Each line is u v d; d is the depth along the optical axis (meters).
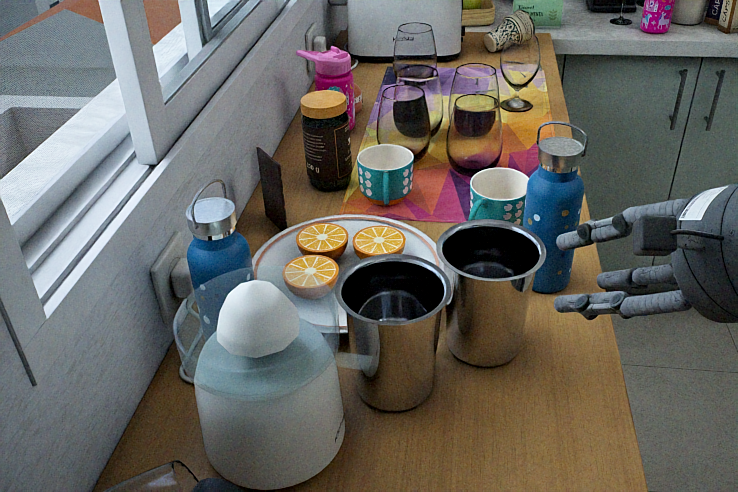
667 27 1.825
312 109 1.095
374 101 1.481
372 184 1.100
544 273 0.918
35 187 0.883
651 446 1.860
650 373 2.077
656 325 2.248
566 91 1.943
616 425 0.752
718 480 1.766
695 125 1.946
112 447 0.751
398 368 0.730
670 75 1.877
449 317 0.816
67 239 0.740
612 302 0.573
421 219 1.097
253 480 0.680
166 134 0.871
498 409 0.776
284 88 1.362
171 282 0.856
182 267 0.852
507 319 0.780
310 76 1.574
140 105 0.809
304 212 1.127
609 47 1.819
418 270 0.771
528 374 0.818
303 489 0.699
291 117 1.427
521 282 0.754
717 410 1.953
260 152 1.048
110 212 0.768
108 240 0.711
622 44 1.810
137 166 0.870
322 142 1.121
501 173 1.073
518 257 0.827
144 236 0.800
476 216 1.044
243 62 1.120
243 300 0.628
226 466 0.684
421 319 0.687
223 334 0.638
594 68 1.896
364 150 1.138
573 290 0.942
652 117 1.950
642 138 1.989
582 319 0.894
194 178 0.937
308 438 0.668
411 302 0.798
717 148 1.975
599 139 2.009
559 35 1.848
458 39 1.640
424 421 0.765
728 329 2.222
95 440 0.714
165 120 0.866
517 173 1.060
